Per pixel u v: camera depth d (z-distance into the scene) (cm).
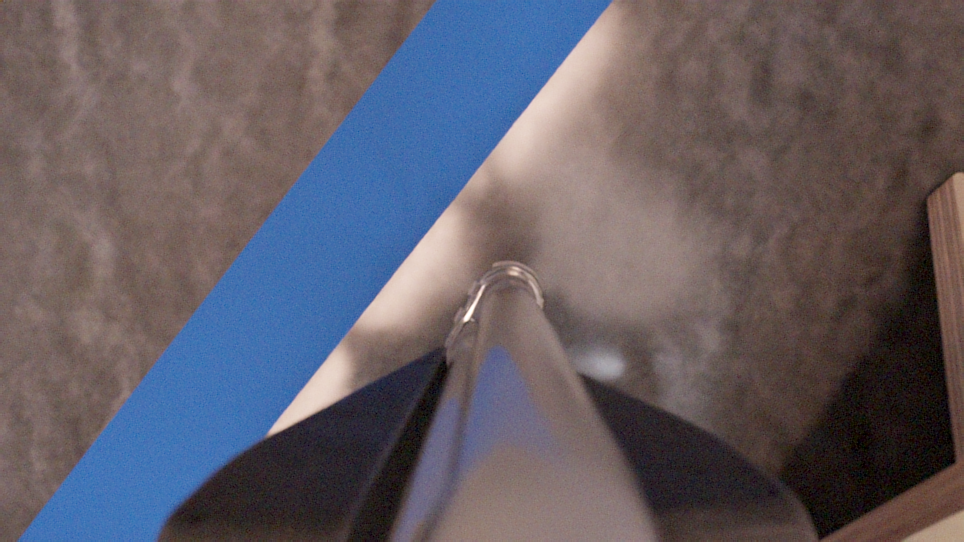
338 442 9.1
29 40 19.0
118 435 19.8
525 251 19.2
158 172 19.2
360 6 18.8
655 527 7.0
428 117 19.0
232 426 19.8
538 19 18.7
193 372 19.6
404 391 11.3
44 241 19.4
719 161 19.0
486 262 19.3
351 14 18.8
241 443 19.8
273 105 19.0
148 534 20.1
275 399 19.7
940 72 18.7
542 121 19.0
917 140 18.8
